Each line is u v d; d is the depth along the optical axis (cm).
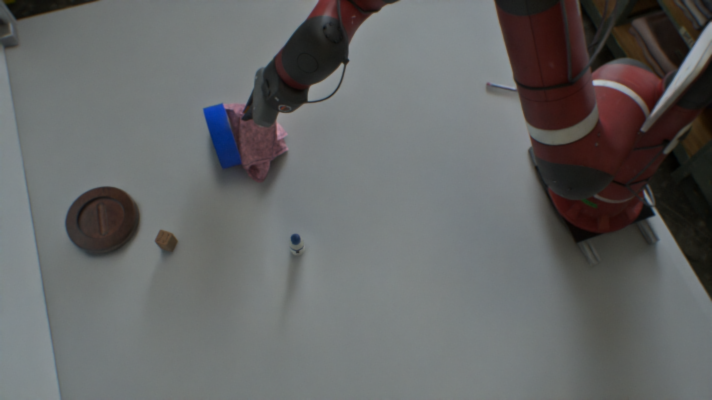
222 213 133.0
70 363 119.5
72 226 127.5
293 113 143.6
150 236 130.4
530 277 128.7
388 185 136.6
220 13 155.0
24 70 146.7
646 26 221.0
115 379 118.4
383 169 138.2
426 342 122.7
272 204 134.1
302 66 100.4
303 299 125.7
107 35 151.4
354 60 150.2
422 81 148.1
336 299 125.8
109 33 151.7
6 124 134.4
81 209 129.5
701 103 95.2
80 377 118.5
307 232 131.6
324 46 97.5
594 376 120.8
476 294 126.9
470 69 149.9
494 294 127.0
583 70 81.4
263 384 118.7
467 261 129.8
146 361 119.9
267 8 156.0
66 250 128.7
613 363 121.9
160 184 135.4
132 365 119.6
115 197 130.3
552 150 91.7
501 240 131.9
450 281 127.9
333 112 144.0
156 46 150.4
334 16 101.0
